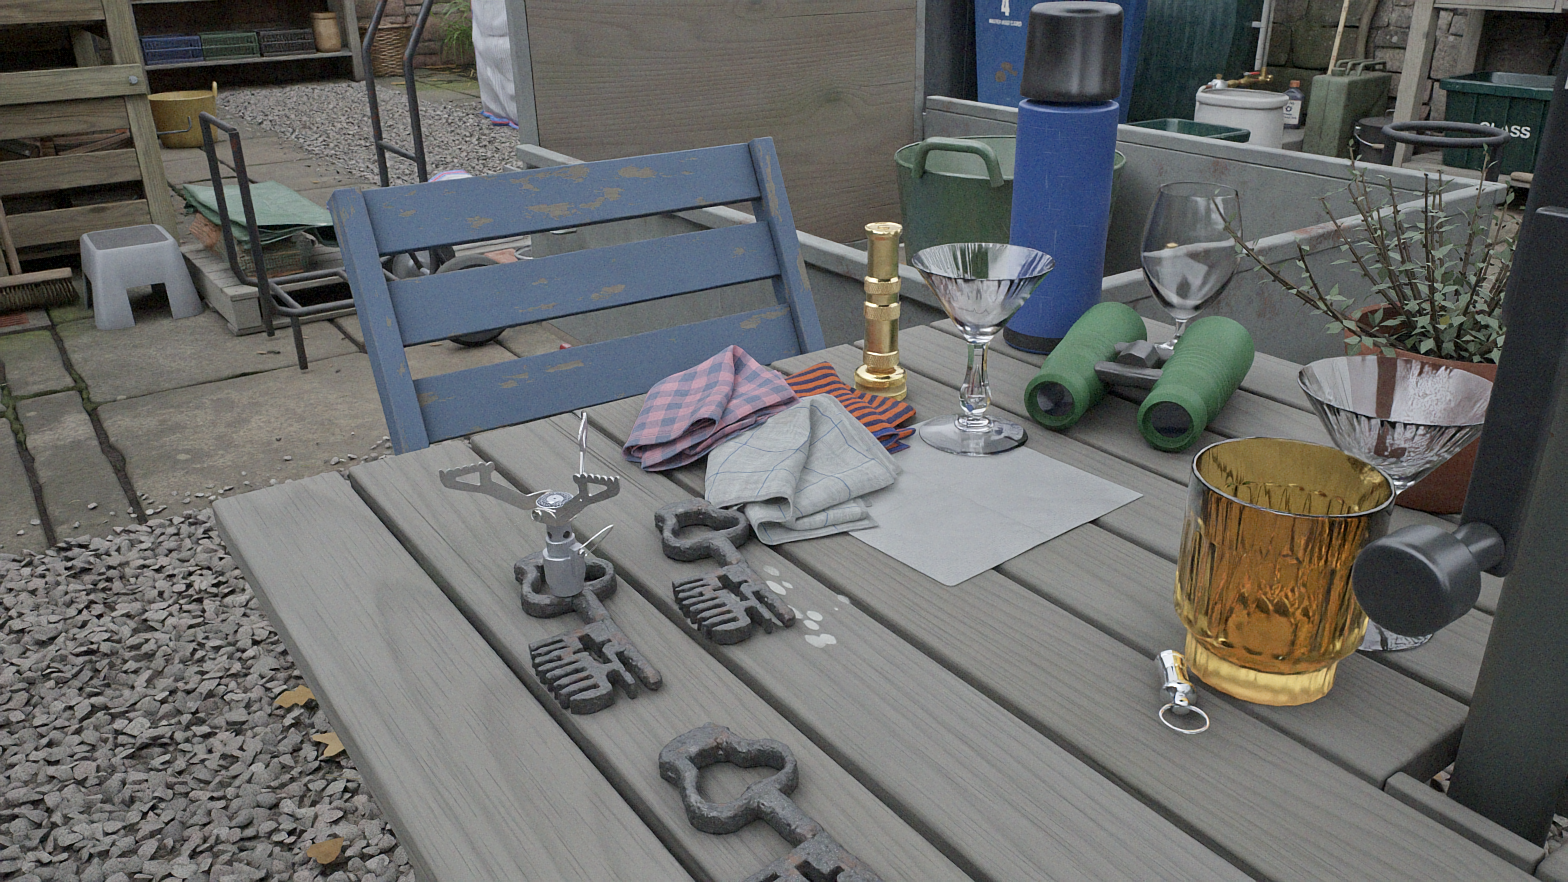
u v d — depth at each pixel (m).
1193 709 0.526
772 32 2.229
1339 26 5.240
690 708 0.544
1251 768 0.501
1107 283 1.212
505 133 6.592
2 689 1.847
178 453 2.655
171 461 2.617
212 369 3.161
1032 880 0.445
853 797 0.488
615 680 0.560
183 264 3.563
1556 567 0.437
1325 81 5.083
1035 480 0.756
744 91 2.233
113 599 2.094
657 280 1.111
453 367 3.154
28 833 1.557
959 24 4.910
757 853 0.460
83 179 3.845
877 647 0.588
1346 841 0.461
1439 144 2.041
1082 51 0.875
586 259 1.079
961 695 0.551
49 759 1.690
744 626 0.590
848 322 1.381
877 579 0.648
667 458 0.771
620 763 0.510
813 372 0.865
